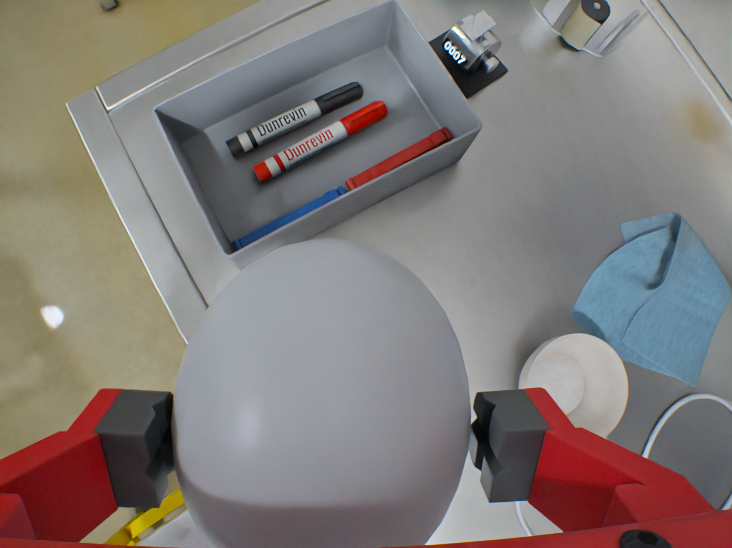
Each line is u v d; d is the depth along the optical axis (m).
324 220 0.405
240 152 0.434
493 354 0.438
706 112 0.500
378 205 0.451
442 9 0.491
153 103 0.450
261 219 0.438
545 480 0.084
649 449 0.430
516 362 0.439
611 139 0.483
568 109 0.484
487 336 0.441
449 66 0.474
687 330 0.454
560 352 0.436
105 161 0.434
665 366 0.447
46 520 0.068
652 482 0.067
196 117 0.419
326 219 0.405
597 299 0.452
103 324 1.175
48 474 0.068
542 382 0.434
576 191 0.470
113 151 0.436
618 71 0.498
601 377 0.421
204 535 0.079
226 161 0.444
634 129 0.488
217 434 0.074
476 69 0.467
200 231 0.435
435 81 0.422
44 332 1.158
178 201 0.438
